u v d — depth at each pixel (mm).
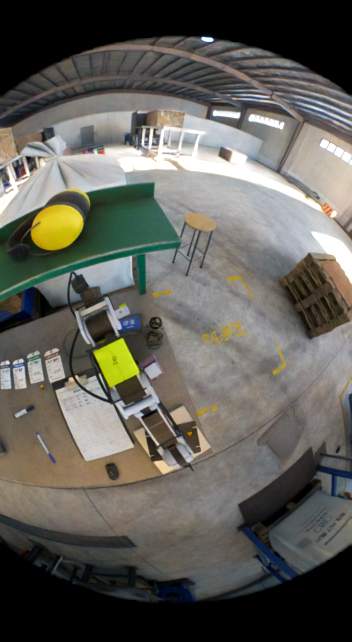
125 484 888
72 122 3936
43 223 154
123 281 1405
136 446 445
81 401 473
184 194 2797
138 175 3123
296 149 6630
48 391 460
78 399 474
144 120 4670
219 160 5863
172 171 3536
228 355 1527
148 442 438
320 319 1577
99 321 292
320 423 1300
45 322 563
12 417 363
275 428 1247
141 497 840
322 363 1664
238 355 1541
